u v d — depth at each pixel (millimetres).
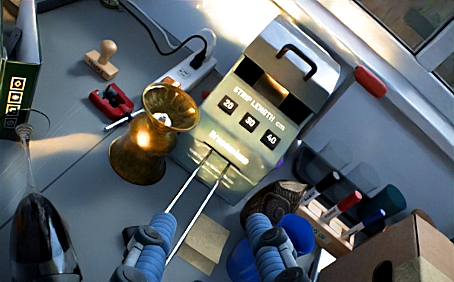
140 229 180
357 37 836
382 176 913
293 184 581
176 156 614
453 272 422
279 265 160
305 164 839
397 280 404
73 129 555
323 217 687
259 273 165
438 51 794
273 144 556
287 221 512
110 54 629
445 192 870
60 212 463
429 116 779
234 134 551
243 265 510
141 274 146
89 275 434
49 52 623
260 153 555
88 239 463
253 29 834
